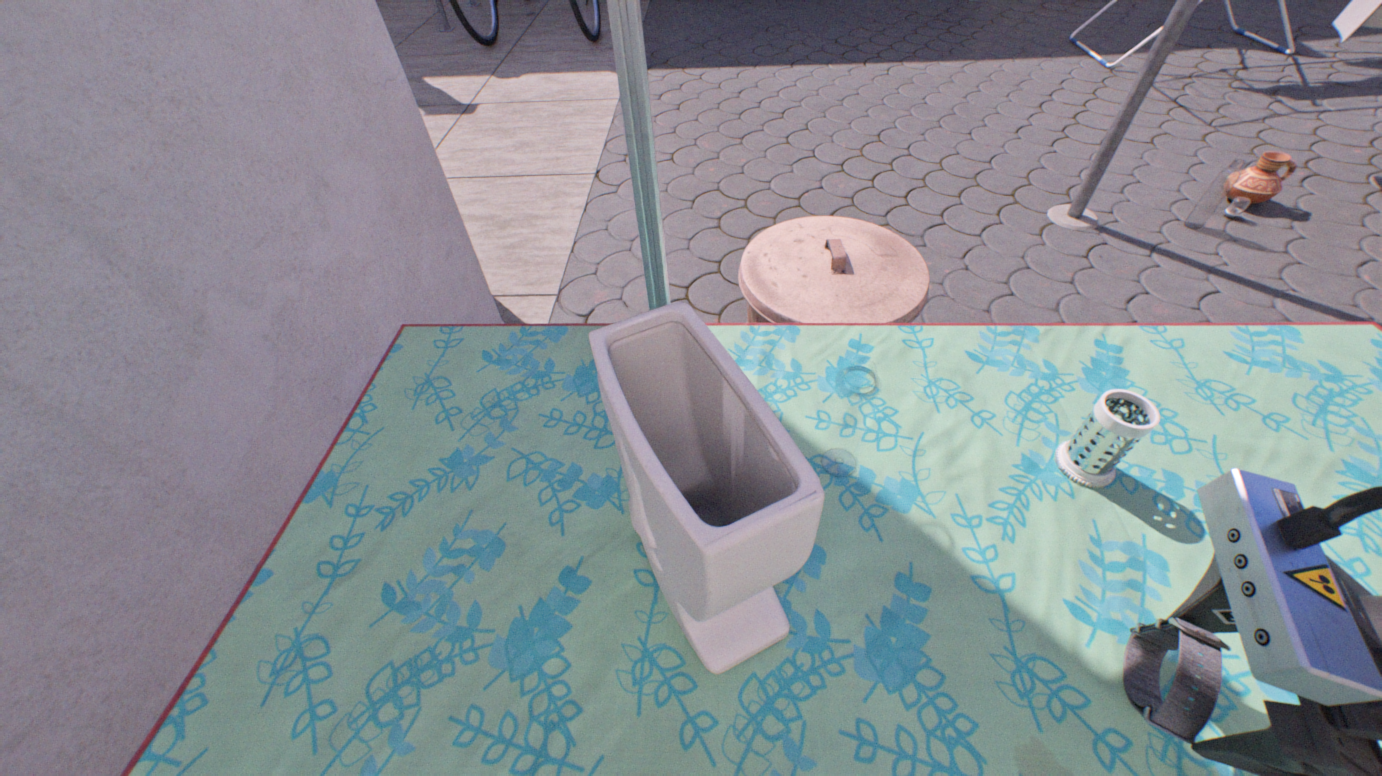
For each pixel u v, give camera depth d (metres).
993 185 2.200
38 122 0.456
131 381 0.514
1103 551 0.452
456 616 0.436
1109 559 0.447
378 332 0.872
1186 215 2.009
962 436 0.534
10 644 0.439
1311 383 0.563
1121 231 1.958
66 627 0.471
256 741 0.385
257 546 0.645
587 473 0.522
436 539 0.481
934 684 0.391
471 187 2.341
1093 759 0.360
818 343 0.627
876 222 2.049
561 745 0.375
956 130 2.540
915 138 2.498
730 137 2.568
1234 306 1.674
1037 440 0.527
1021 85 2.864
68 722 0.476
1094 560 0.447
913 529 0.471
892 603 0.430
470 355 0.634
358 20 0.831
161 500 0.539
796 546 0.286
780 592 0.440
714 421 0.375
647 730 0.379
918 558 0.454
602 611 0.434
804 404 0.568
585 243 2.025
